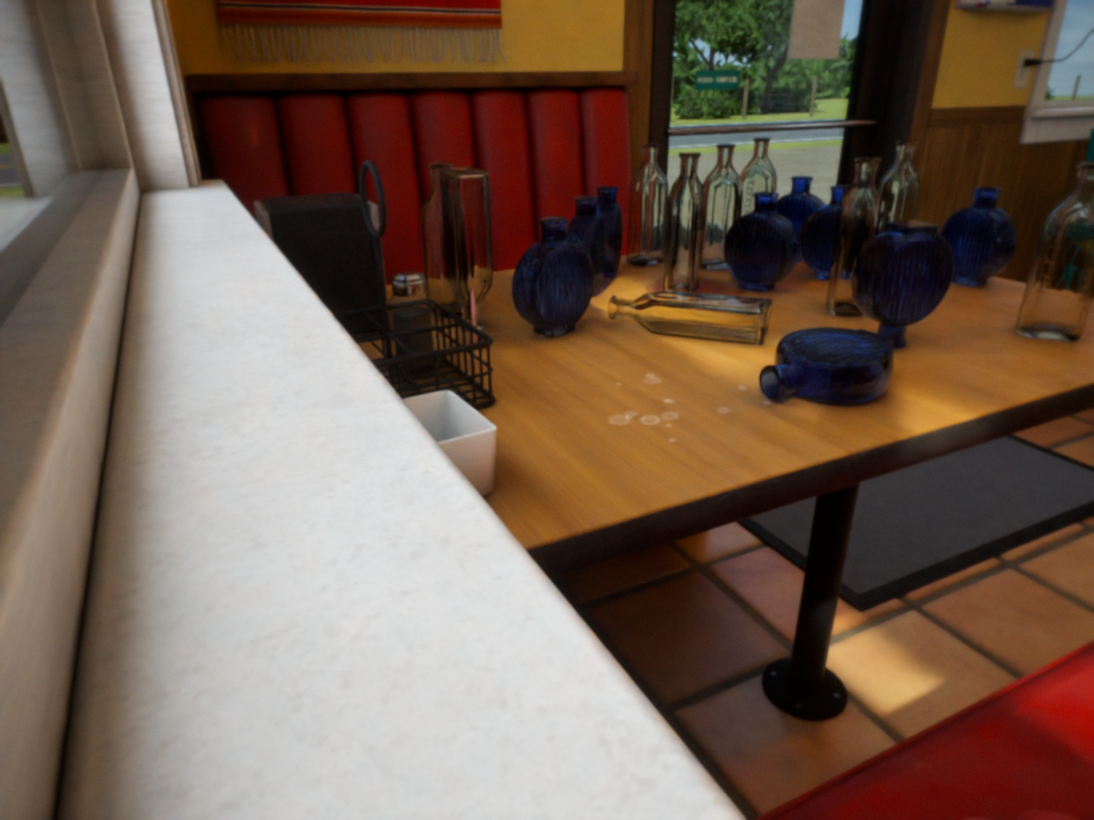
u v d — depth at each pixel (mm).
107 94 719
